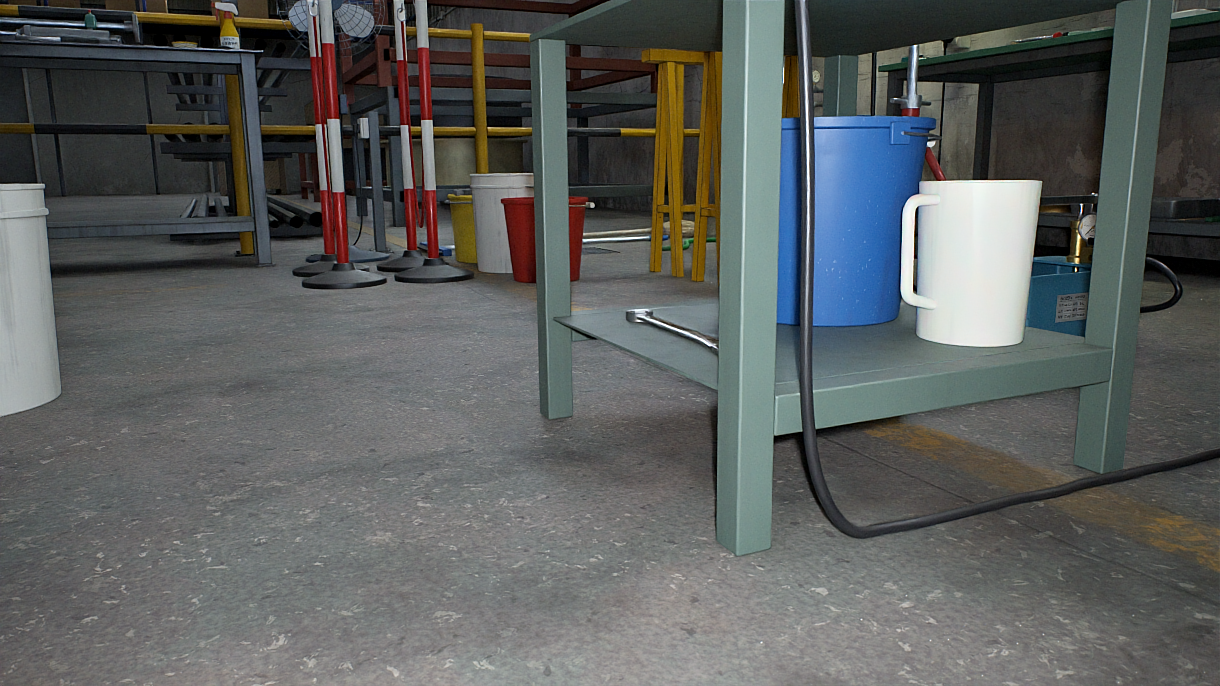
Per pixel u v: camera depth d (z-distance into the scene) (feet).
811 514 3.021
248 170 12.122
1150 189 3.206
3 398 4.356
